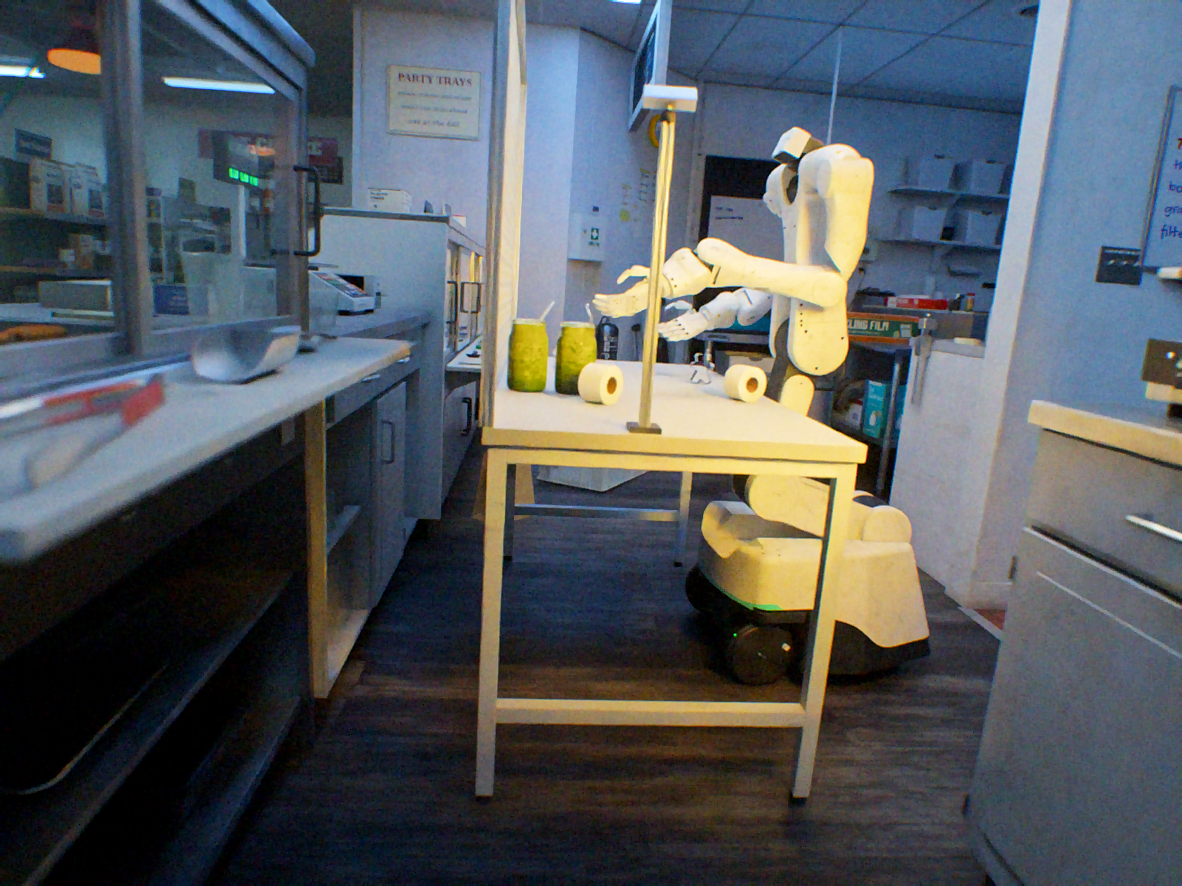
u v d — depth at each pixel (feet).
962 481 9.175
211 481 3.470
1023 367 8.246
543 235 17.092
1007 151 20.669
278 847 4.438
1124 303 8.178
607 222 18.057
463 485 12.657
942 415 9.704
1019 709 3.855
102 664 3.548
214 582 4.815
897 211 20.797
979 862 4.222
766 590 6.409
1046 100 7.724
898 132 20.354
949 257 21.170
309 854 4.403
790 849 4.714
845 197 5.813
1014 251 8.167
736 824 4.913
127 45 2.626
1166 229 8.004
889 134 20.348
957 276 21.300
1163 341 3.505
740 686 6.689
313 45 18.778
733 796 5.192
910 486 10.441
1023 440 8.425
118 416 1.700
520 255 17.147
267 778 4.931
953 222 20.972
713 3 14.434
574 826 4.798
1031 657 3.786
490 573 4.612
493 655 4.726
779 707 5.024
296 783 5.014
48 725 3.055
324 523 5.206
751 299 7.914
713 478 14.321
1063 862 3.470
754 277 6.193
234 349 2.957
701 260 6.207
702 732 5.940
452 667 6.684
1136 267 8.086
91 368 2.560
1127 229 8.008
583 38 16.375
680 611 8.200
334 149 27.330
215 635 4.125
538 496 12.302
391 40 16.017
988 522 8.603
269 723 4.939
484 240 17.021
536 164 16.762
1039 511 3.798
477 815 4.837
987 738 4.121
